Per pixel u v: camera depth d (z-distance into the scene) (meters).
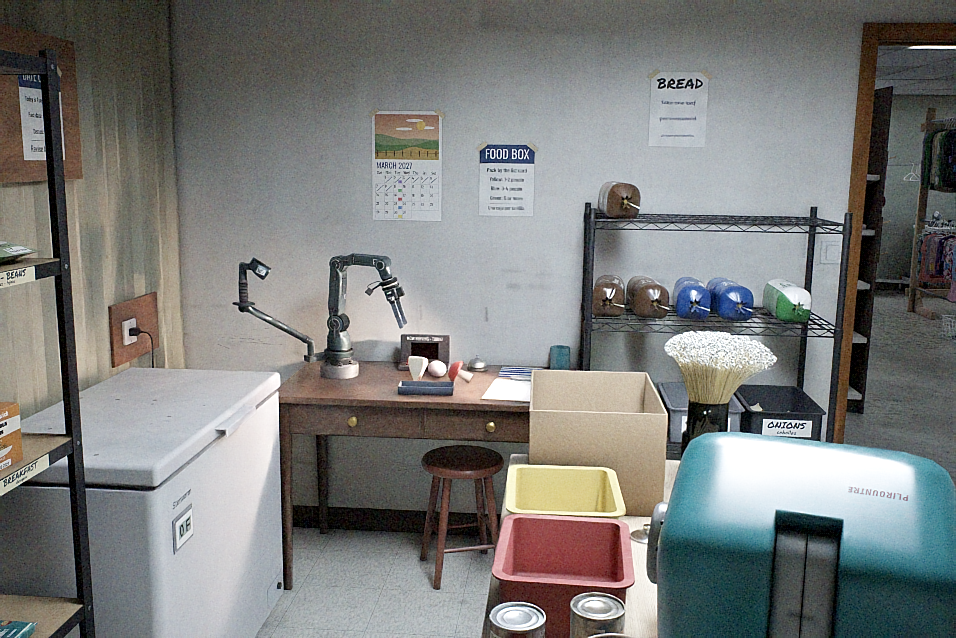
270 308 3.700
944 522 0.443
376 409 3.139
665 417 1.794
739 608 0.446
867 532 0.438
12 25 2.558
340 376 3.376
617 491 1.672
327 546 3.667
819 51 3.349
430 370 3.411
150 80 3.428
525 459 2.175
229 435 2.606
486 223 3.564
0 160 2.453
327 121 3.547
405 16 3.452
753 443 0.513
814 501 0.462
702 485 0.485
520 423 3.104
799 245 3.478
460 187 3.548
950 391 6.330
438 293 3.630
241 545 2.734
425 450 3.751
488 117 3.492
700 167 3.458
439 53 3.465
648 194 3.492
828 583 0.437
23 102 2.548
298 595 3.254
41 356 2.750
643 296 3.199
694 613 0.459
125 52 3.205
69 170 2.801
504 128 3.494
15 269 1.800
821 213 3.450
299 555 3.580
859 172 3.397
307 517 3.844
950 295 8.519
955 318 9.362
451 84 3.482
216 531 2.525
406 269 3.624
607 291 3.206
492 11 3.422
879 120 5.529
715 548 0.444
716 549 0.444
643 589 1.523
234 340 3.737
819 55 3.351
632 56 3.408
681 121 3.431
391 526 3.819
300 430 3.176
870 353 7.567
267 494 2.973
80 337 2.973
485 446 3.726
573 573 1.552
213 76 3.553
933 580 0.412
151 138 3.451
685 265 3.528
